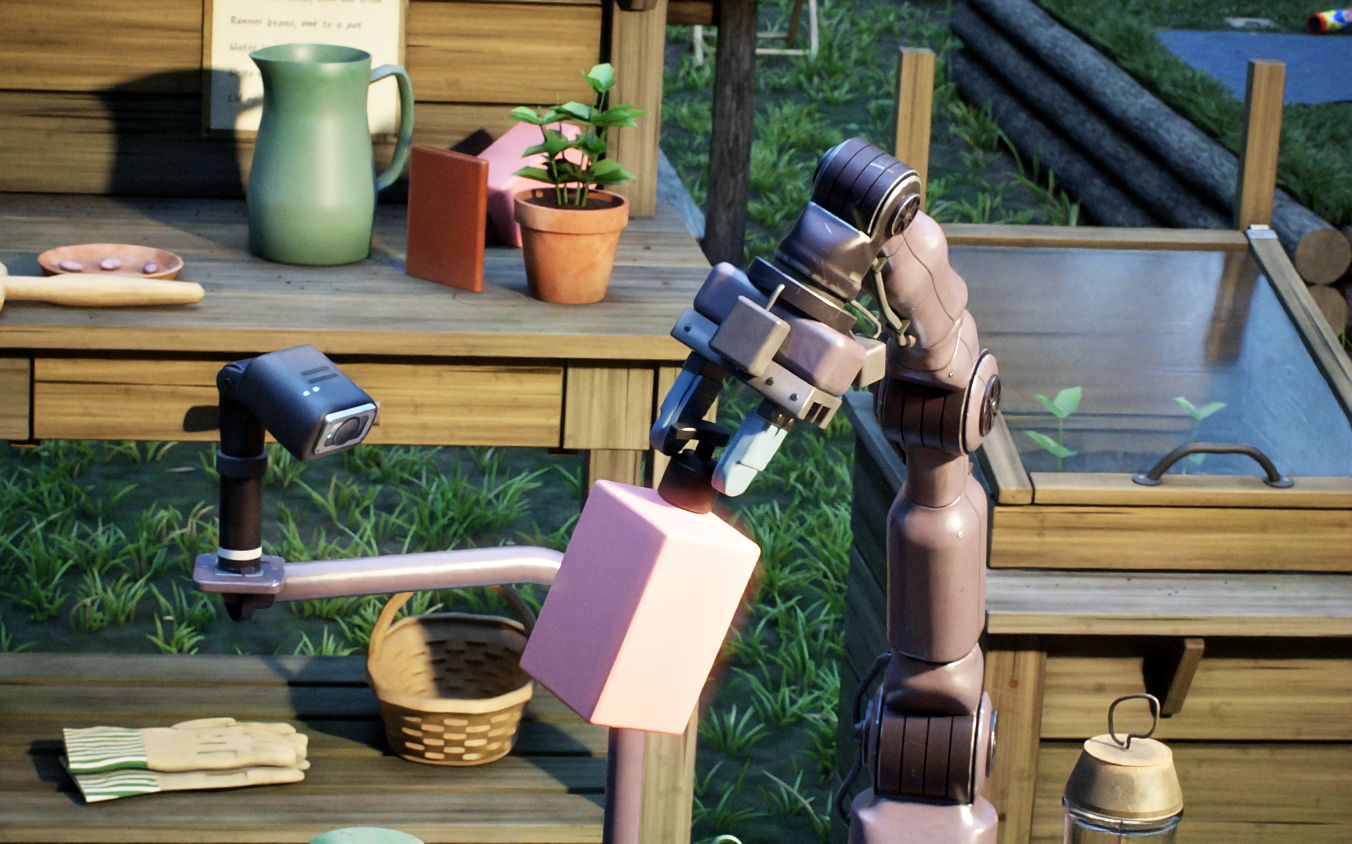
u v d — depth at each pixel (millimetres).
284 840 3944
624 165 3920
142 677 4338
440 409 3842
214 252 4041
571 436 3870
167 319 3763
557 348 3797
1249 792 4042
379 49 4256
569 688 2294
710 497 2292
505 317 3842
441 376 3833
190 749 4039
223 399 2564
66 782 4017
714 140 6863
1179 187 7754
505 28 4273
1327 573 4234
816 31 10023
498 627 4331
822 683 5371
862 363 2287
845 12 10945
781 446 6572
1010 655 3941
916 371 2484
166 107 4246
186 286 3793
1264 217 4584
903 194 2259
